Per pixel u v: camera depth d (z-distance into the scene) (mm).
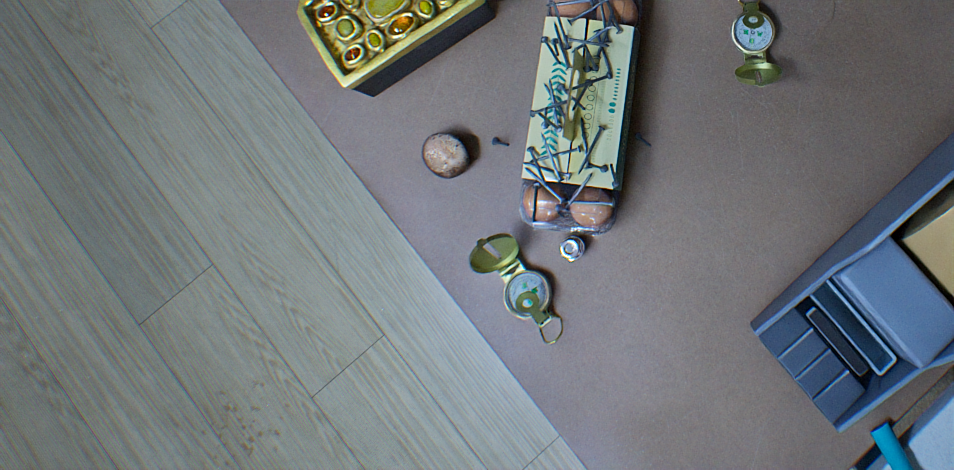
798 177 889
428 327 1723
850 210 883
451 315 1728
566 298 862
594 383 846
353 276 1742
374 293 1736
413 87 906
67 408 1686
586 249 873
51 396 1691
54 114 1807
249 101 1815
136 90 1818
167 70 1828
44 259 1745
